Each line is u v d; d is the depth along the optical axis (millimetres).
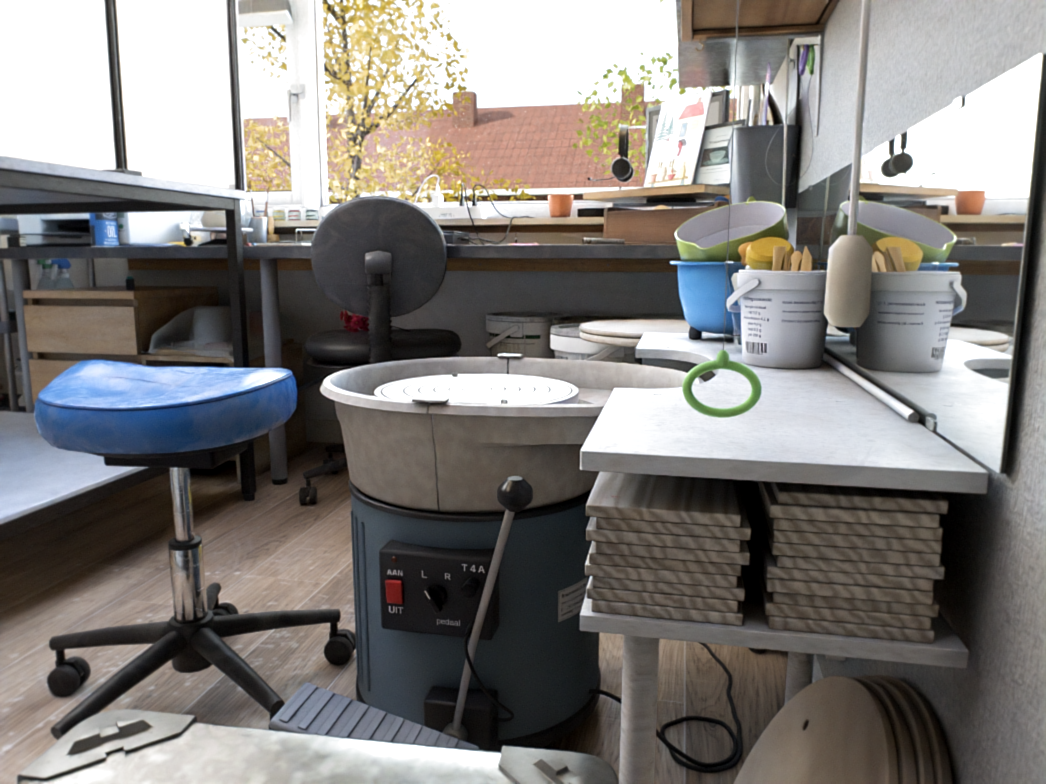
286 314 2888
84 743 542
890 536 553
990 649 538
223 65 2057
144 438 965
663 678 1280
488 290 2706
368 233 1976
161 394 1047
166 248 2264
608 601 607
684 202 2220
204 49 2062
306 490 2169
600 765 528
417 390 1111
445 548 969
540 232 2638
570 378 1292
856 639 565
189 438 982
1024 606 489
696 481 660
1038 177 491
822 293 1000
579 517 1032
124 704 1196
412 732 918
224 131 2087
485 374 1265
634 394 826
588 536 601
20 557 1784
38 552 1816
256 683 1077
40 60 2181
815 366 1026
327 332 2289
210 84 2074
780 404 770
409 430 939
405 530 985
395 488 979
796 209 1581
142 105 2130
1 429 2111
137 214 2441
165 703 1201
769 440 617
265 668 1307
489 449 937
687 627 589
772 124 1571
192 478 2438
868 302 581
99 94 2155
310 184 2843
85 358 2468
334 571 1717
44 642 1388
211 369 1276
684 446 597
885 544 555
